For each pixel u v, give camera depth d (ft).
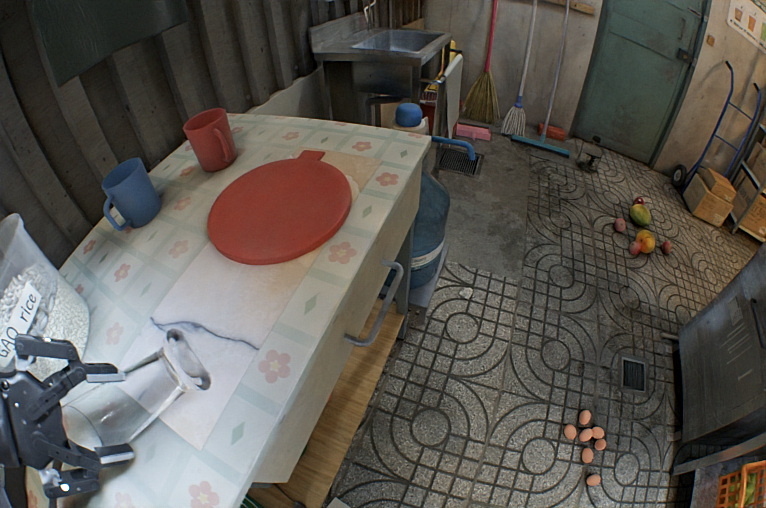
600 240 4.679
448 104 3.264
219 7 1.785
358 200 1.393
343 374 2.834
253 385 0.871
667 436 2.481
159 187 1.577
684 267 4.198
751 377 1.423
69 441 0.459
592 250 4.541
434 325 3.853
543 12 4.980
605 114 6.124
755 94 2.925
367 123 4.695
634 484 2.227
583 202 5.316
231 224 1.285
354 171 1.533
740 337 1.794
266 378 0.888
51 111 0.953
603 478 2.391
